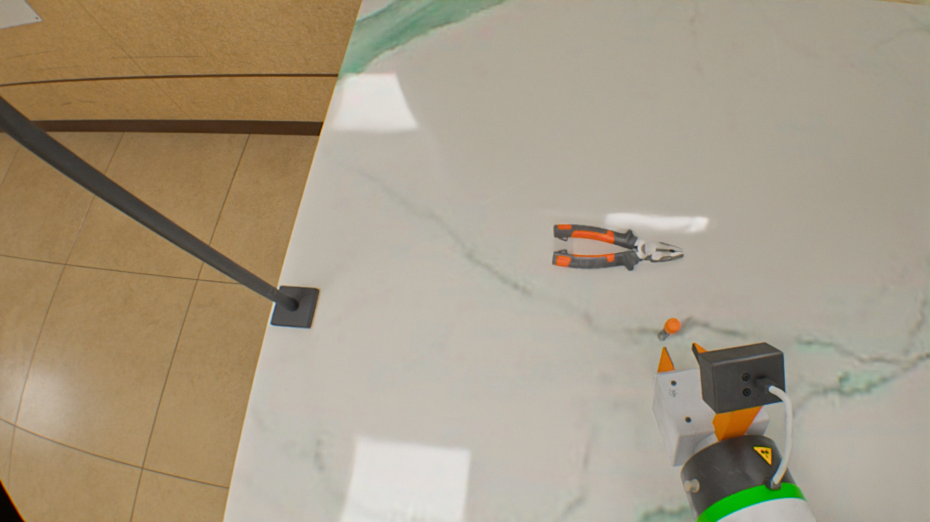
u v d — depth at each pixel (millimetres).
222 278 1591
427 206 789
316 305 727
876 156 783
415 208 789
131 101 1684
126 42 1397
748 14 935
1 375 1465
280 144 1815
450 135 848
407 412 654
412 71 916
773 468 423
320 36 1342
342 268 751
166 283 1593
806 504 402
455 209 784
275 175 1756
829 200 753
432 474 619
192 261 1624
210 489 1304
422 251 756
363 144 850
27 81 1595
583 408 644
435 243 760
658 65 889
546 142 830
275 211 1691
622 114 846
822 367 646
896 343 651
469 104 874
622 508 589
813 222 739
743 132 817
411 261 749
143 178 1790
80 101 1701
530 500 599
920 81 846
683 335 678
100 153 1861
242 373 1449
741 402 415
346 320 715
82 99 1688
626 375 660
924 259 701
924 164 771
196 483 1312
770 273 709
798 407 626
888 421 607
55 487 1299
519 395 656
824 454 598
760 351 425
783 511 386
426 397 662
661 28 928
